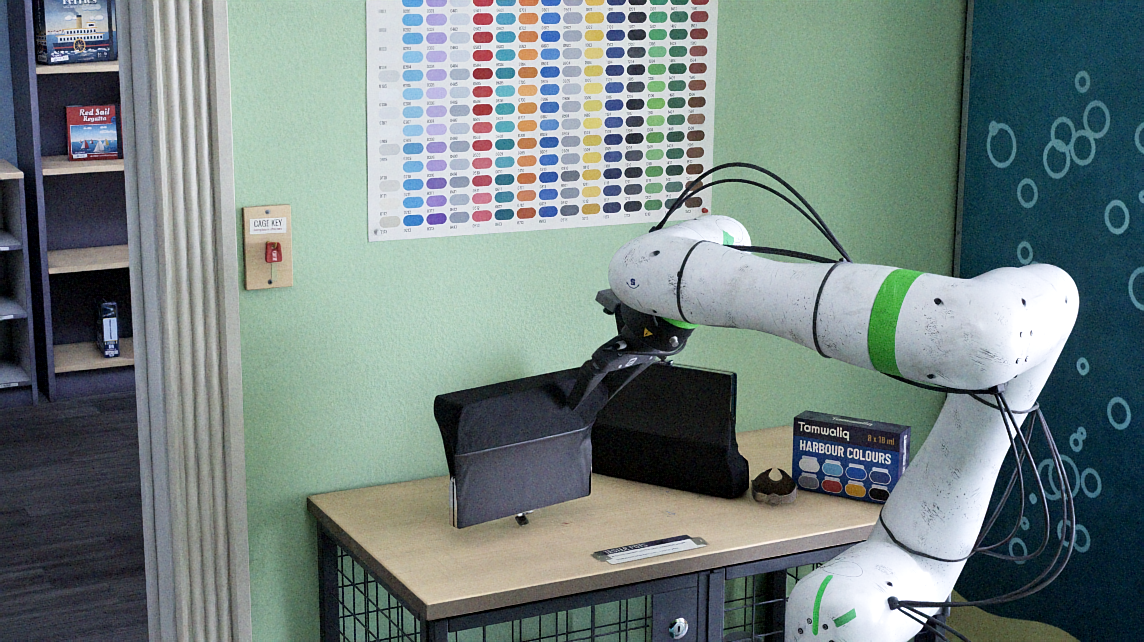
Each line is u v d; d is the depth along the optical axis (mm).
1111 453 2809
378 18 2574
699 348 2940
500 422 2441
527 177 2733
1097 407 2827
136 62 2481
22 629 4492
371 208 2628
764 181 2931
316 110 2562
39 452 5947
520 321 2780
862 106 2989
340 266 2627
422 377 2723
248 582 2631
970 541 2269
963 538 2256
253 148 2532
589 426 2561
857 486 2644
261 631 2688
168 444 2559
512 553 2427
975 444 2205
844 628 2130
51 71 6312
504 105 2691
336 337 2647
